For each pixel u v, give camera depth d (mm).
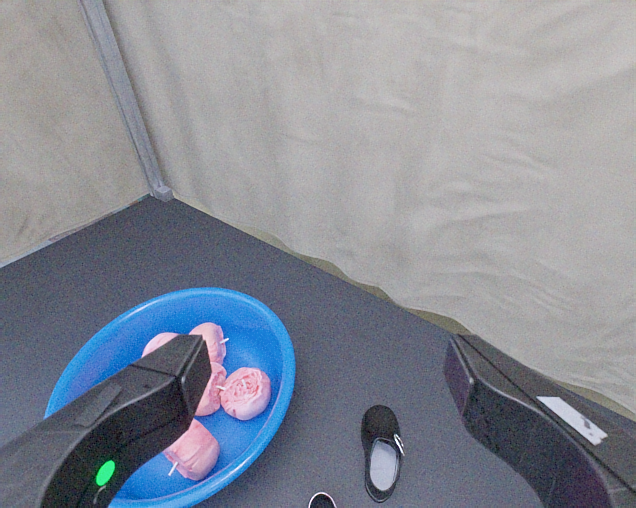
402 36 476
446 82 459
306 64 587
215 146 846
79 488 72
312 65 584
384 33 483
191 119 829
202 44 691
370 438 502
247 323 637
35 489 62
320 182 731
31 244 887
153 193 1096
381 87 529
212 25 659
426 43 460
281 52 591
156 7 705
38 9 732
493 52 421
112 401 82
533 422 80
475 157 508
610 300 494
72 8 783
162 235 944
